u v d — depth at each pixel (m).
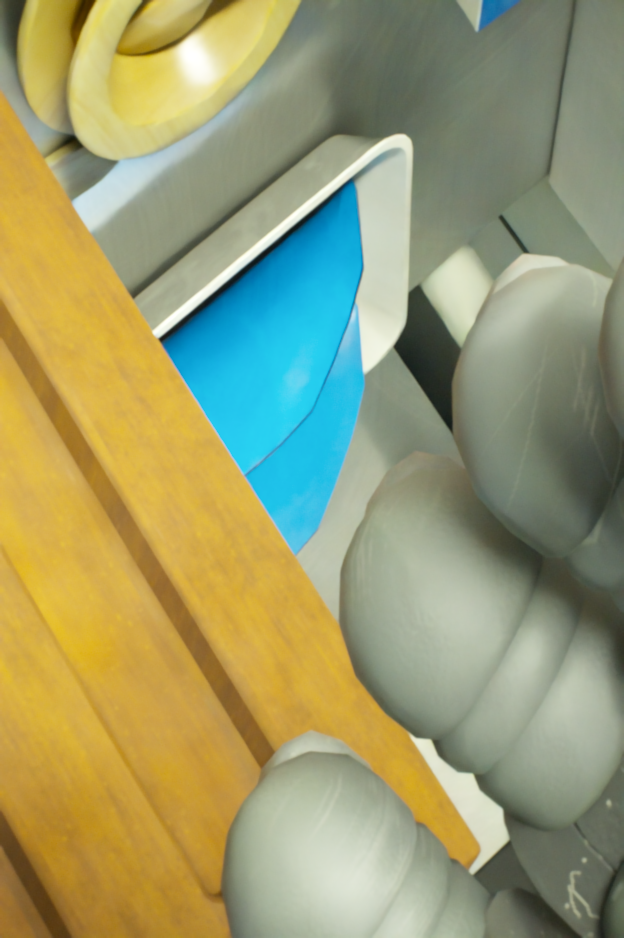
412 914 0.122
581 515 0.105
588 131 1.075
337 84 0.898
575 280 0.107
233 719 0.362
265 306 0.917
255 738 0.358
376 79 0.922
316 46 0.860
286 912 0.121
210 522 0.374
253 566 0.373
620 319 0.088
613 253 1.125
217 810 0.354
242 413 0.894
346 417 1.028
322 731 0.359
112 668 0.361
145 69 0.738
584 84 1.051
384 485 0.127
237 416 0.893
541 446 0.104
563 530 0.106
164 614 0.370
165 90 0.742
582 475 0.104
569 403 0.103
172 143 0.756
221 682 0.362
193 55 0.747
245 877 0.123
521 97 1.053
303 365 0.903
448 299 1.288
